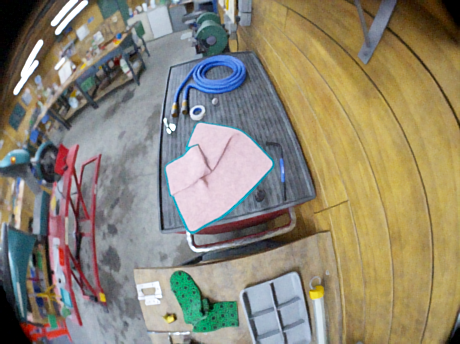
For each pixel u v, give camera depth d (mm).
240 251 1032
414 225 107
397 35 65
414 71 66
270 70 570
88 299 814
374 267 189
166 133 456
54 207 742
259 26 521
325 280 356
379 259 179
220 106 491
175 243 1204
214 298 354
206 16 627
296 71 383
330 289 324
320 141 361
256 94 511
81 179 1382
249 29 657
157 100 1792
